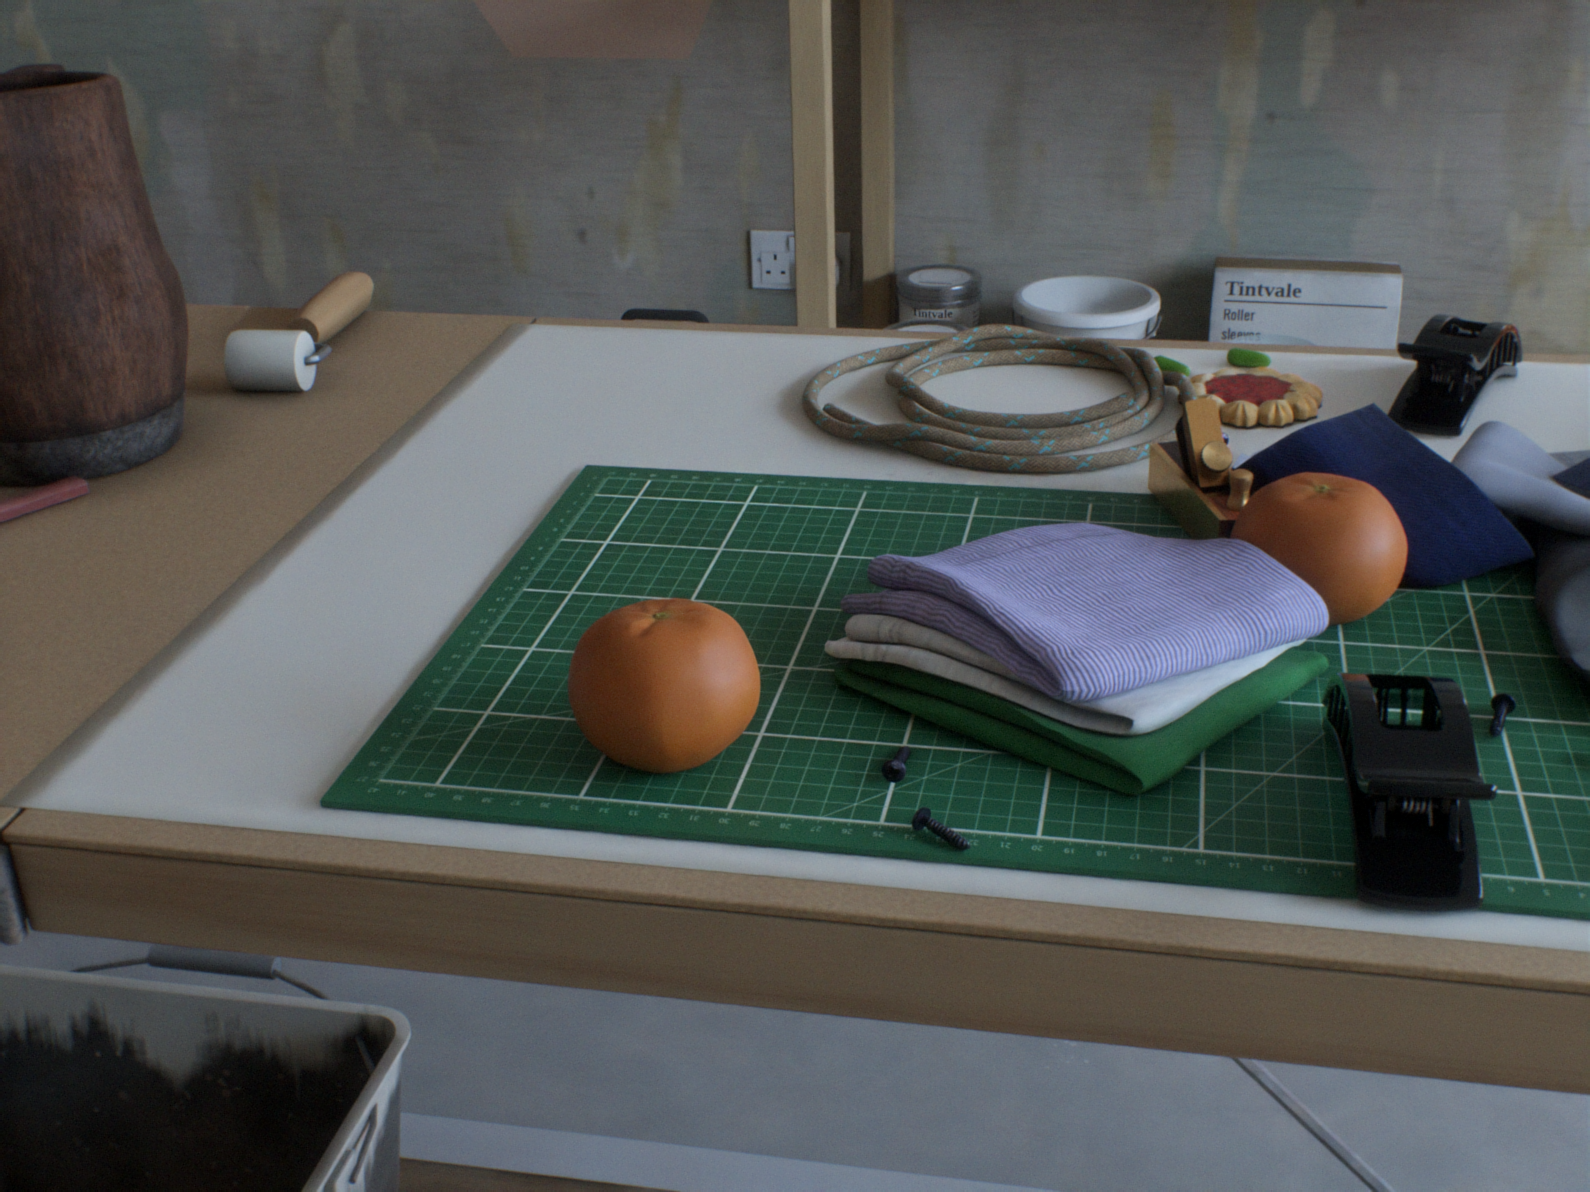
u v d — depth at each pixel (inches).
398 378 40.10
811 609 29.35
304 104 109.34
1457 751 22.52
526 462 35.55
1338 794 24.17
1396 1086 62.36
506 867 23.40
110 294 33.94
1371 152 98.92
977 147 102.83
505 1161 60.50
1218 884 22.56
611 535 32.10
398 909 23.69
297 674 28.12
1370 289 96.80
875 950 22.52
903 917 22.26
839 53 102.07
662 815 24.13
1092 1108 61.93
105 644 29.19
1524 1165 59.02
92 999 53.49
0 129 32.07
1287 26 97.02
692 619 24.58
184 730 26.69
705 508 33.04
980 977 22.39
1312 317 98.14
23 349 33.43
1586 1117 60.88
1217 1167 59.36
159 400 35.62
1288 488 28.08
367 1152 49.65
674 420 37.37
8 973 53.82
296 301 114.98
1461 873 22.01
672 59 103.99
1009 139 102.30
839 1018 66.41
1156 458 32.71
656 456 35.66
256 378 38.96
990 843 23.36
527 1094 63.27
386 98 108.20
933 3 99.97
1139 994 22.05
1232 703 25.47
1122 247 103.67
